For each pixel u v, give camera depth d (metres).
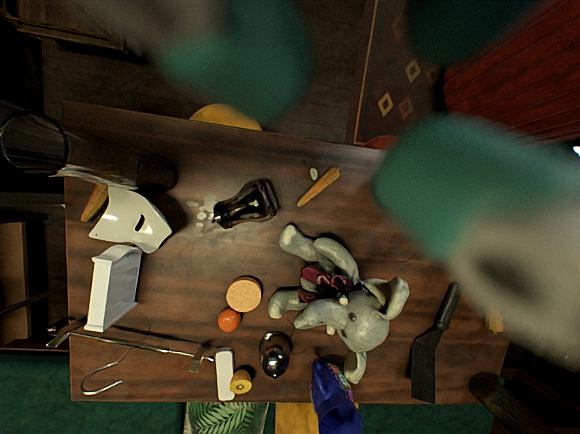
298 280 0.442
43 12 0.780
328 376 0.412
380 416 0.873
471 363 0.519
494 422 0.988
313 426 0.735
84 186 0.375
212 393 0.461
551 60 0.598
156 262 0.407
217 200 0.401
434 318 0.489
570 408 1.138
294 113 1.097
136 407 0.759
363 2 1.051
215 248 0.415
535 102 0.681
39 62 0.947
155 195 0.389
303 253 0.391
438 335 0.479
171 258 0.409
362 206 0.431
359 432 0.366
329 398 0.375
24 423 0.726
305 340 0.464
